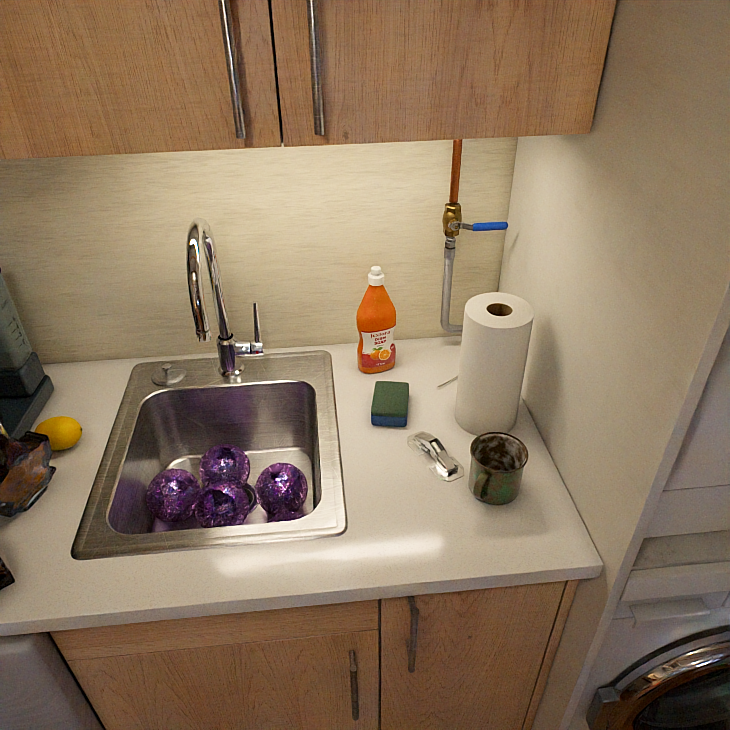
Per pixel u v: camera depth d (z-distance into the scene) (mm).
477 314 981
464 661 1072
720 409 738
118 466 1038
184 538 916
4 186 1066
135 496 1084
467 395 1056
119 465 1040
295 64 724
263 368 1256
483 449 993
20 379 1109
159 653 962
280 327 1291
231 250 1178
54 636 908
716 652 1037
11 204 1085
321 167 1101
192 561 886
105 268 1174
